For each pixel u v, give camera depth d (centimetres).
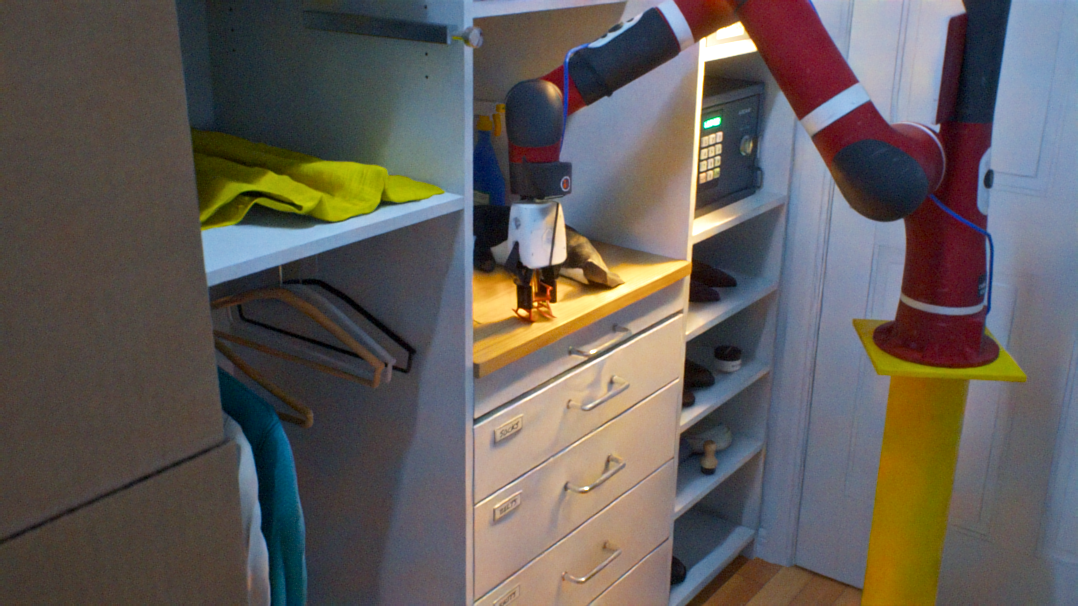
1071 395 234.8
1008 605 254.1
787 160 254.5
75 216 40.1
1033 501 244.6
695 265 266.3
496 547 188.9
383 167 171.1
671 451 235.8
